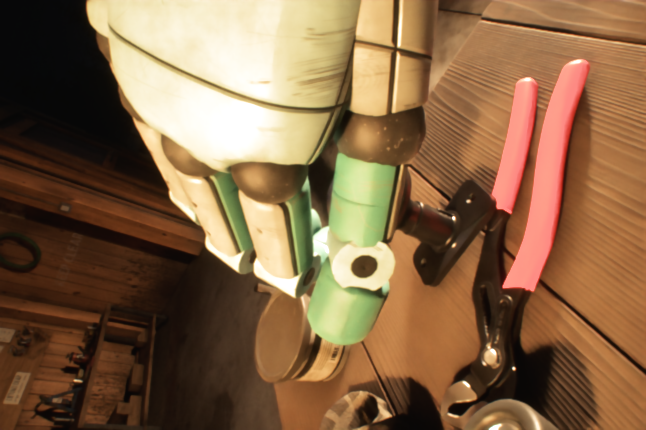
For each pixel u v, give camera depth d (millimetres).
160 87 92
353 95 93
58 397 3340
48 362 3536
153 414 3424
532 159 272
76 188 3393
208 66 83
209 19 79
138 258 3915
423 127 103
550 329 225
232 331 2589
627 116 229
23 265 3542
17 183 3040
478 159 313
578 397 203
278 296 391
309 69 80
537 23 308
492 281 257
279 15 74
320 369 350
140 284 4089
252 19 76
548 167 244
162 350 3873
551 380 216
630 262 204
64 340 3793
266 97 81
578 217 233
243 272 156
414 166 376
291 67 79
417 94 96
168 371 3476
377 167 104
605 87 246
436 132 366
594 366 202
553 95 259
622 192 218
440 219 280
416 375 293
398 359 313
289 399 419
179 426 2814
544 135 254
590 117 248
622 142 227
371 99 93
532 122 276
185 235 3734
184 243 3764
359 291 120
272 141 87
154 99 95
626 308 199
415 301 318
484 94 331
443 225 280
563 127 247
